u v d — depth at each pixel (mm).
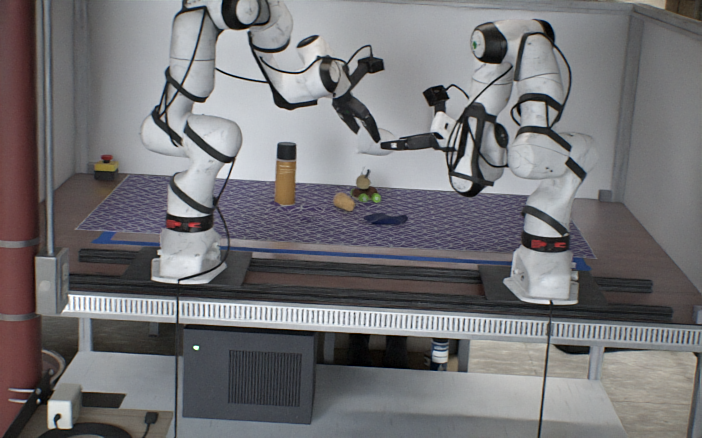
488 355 5012
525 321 2785
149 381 3963
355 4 3917
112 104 4024
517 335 2795
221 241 3303
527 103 2826
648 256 3376
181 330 5119
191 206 2847
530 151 2756
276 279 2985
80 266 3008
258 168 4069
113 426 2155
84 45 3935
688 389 4752
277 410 3679
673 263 3318
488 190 4069
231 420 3692
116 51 3977
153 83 4002
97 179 3966
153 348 4893
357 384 4029
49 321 5145
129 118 4035
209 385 3663
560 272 2809
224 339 3623
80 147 4033
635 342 2792
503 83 3032
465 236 3486
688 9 7793
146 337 5014
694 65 3237
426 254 3280
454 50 3948
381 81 3981
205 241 2859
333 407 3830
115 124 4041
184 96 2784
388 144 3269
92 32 3963
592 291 2901
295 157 3707
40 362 2260
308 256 3201
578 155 2822
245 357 3636
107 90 4012
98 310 2806
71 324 5123
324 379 4058
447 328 2799
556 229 2838
